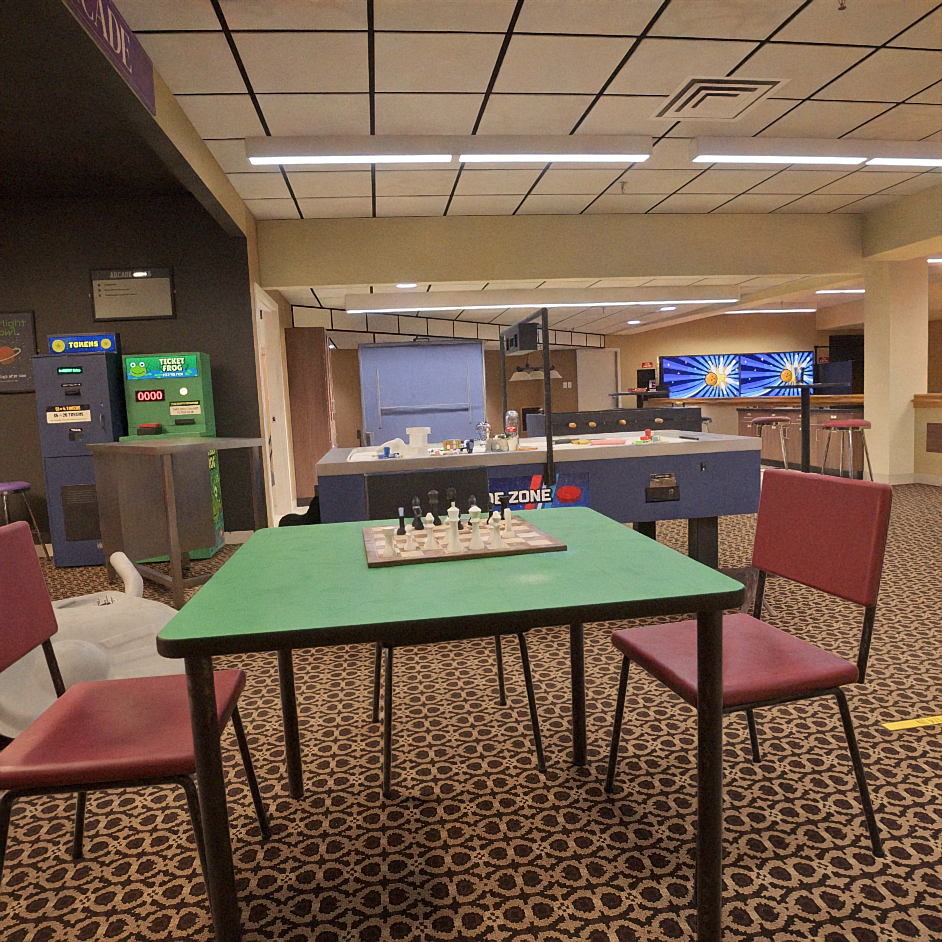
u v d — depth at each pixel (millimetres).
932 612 3073
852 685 2380
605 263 6268
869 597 1455
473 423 8601
